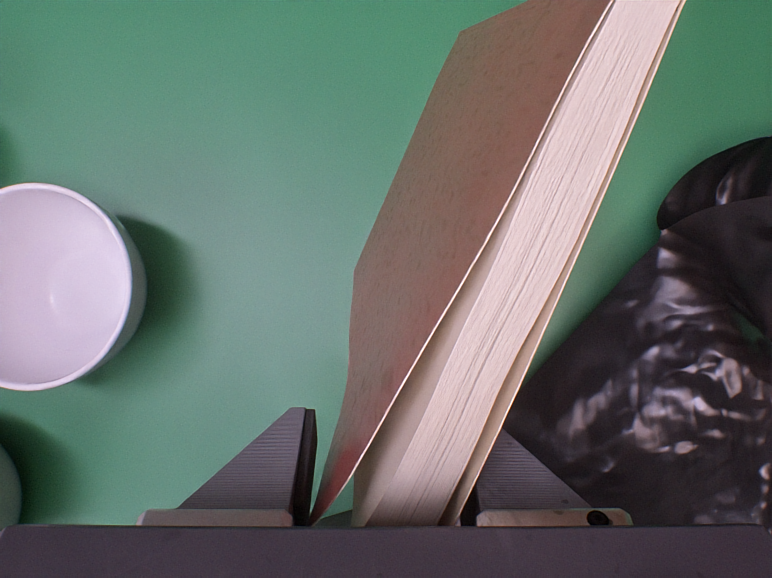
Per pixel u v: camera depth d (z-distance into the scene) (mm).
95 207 304
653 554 85
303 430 136
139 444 359
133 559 84
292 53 369
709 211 333
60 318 357
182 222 365
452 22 368
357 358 184
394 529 88
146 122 369
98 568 83
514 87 127
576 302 358
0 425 361
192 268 364
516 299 106
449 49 367
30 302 353
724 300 318
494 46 169
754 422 303
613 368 326
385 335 148
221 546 86
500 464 126
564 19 113
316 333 360
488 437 116
